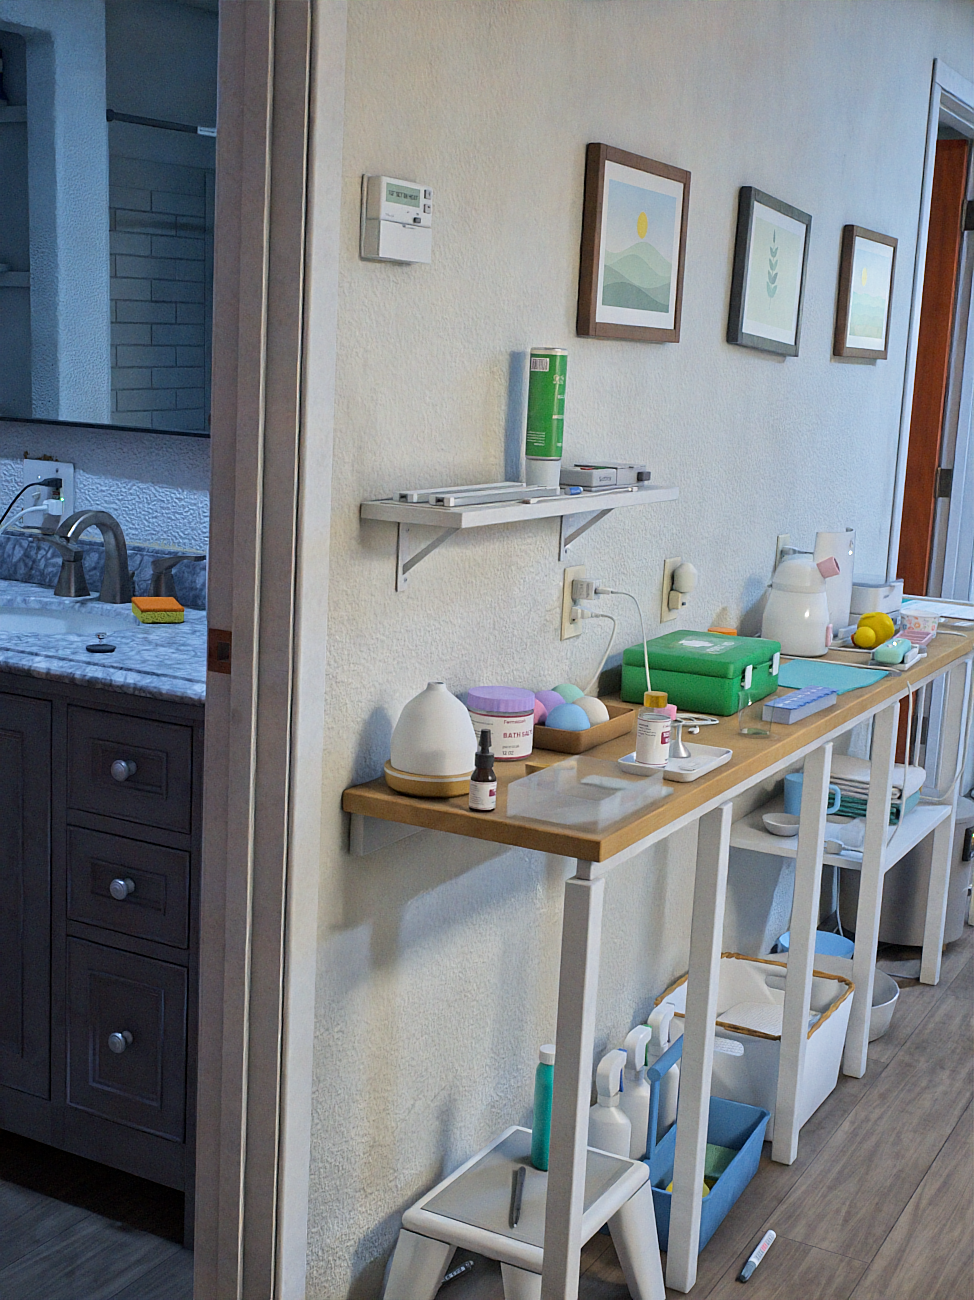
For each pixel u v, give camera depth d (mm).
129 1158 2545
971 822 3913
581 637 2674
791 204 3289
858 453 3916
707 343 2991
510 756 2280
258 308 1899
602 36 2469
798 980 2818
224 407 1953
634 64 2577
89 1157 2585
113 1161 2562
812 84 3308
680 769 2275
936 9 4022
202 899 2073
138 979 2488
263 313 1898
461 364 2225
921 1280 2528
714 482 3110
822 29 3319
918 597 4213
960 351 5063
